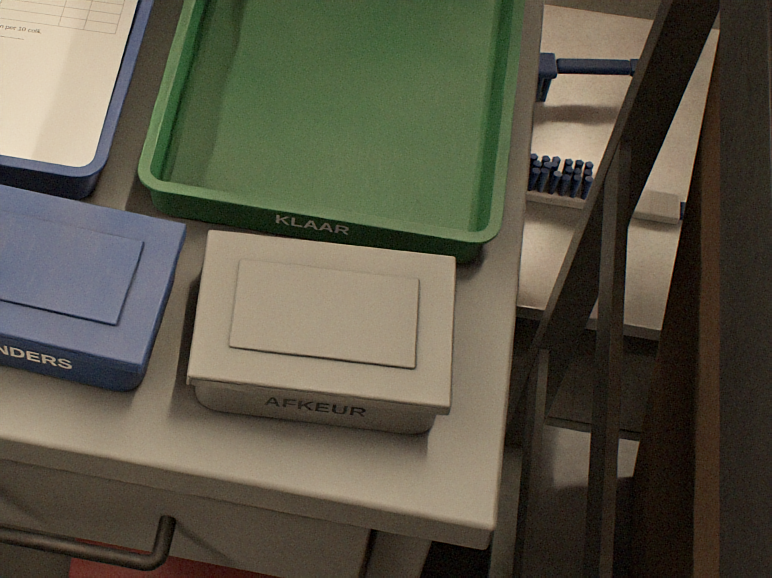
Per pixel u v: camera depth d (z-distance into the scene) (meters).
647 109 1.391
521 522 1.640
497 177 1.068
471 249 1.058
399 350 0.974
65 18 1.210
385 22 1.212
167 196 1.079
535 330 2.117
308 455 0.994
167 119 1.116
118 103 1.109
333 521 1.003
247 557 1.104
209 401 1.000
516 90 1.174
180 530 1.090
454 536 0.983
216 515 1.058
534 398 1.705
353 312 0.991
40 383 1.026
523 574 1.577
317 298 0.998
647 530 1.606
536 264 1.936
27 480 1.076
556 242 1.956
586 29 2.170
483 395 1.019
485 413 1.011
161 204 1.091
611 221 1.400
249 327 0.985
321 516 0.999
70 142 1.137
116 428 1.006
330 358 0.973
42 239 1.026
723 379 0.910
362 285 1.003
